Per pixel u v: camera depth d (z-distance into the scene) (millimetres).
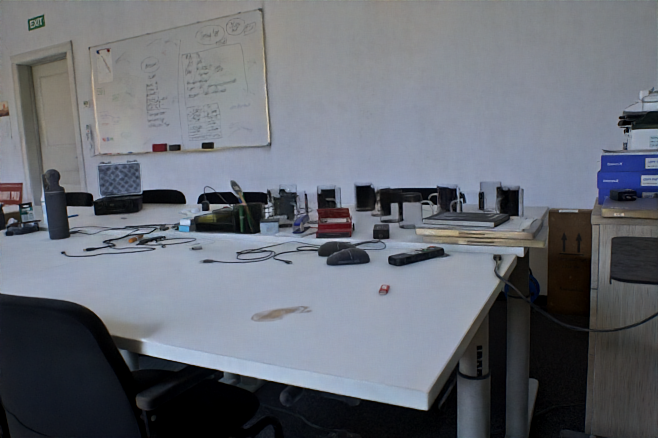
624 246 1269
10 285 1278
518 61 3002
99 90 4762
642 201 1471
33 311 815
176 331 898
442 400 2011
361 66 3486
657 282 965
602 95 2817
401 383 664
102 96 4754
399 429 1876
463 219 1449
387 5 3333
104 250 1721
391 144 3468
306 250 1482
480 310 924
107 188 2776
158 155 4539
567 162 2958
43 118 5535
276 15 3745
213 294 1116
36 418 952
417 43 3277
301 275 1240
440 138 3300
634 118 2175
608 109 2813
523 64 2992
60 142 5455
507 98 3065
